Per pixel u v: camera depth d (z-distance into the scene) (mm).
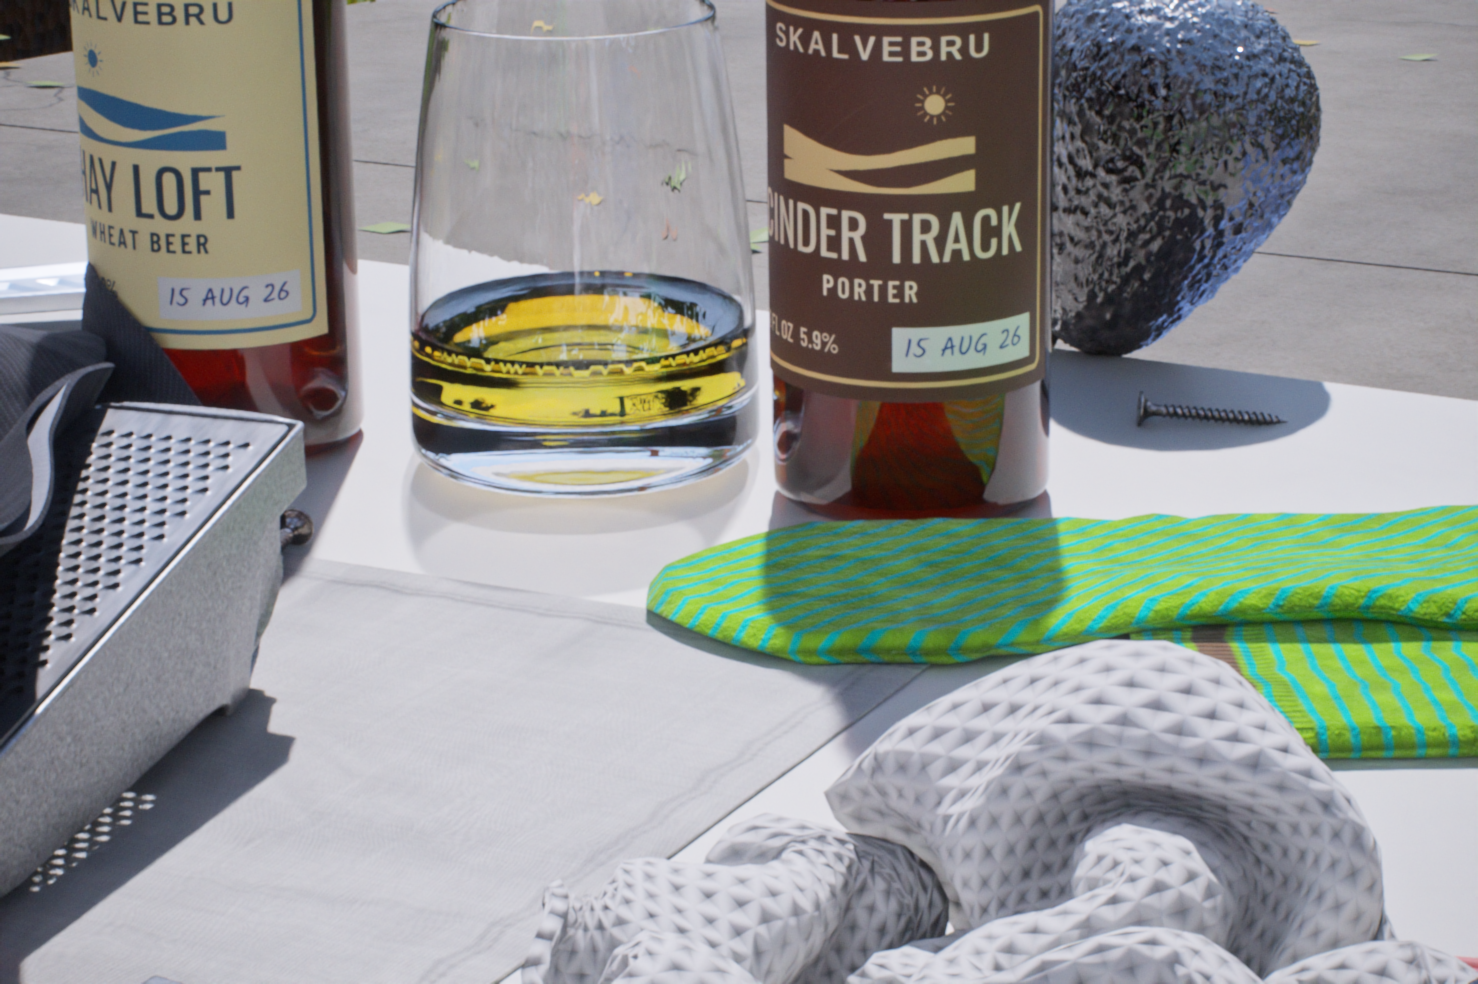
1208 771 550
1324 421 890
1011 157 795
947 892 594
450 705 721
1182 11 904
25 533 605
